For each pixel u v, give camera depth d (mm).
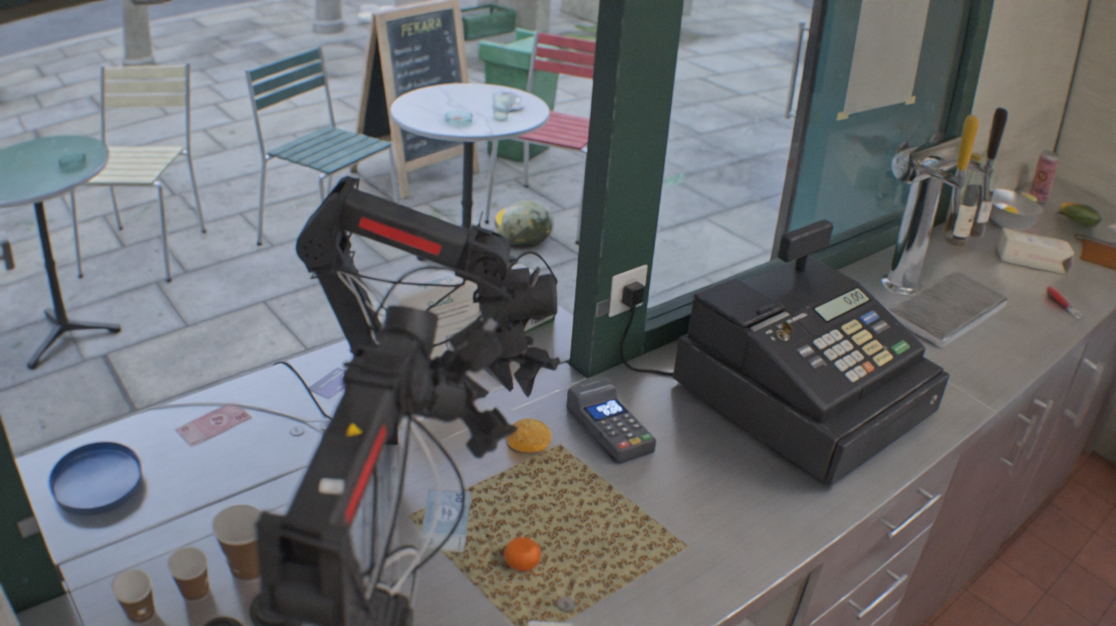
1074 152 2886
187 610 1209
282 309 3568
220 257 3882
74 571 1233
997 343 1988
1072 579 2573
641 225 1672
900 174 1942
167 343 3310
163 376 3137
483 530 1409
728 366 1654
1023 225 2474
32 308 3432
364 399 931
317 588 816
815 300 1709
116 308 3482
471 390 1114
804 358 1587
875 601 1704
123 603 1138
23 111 5419
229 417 1580
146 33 6009
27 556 1126
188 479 1436
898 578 1760
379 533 1357
